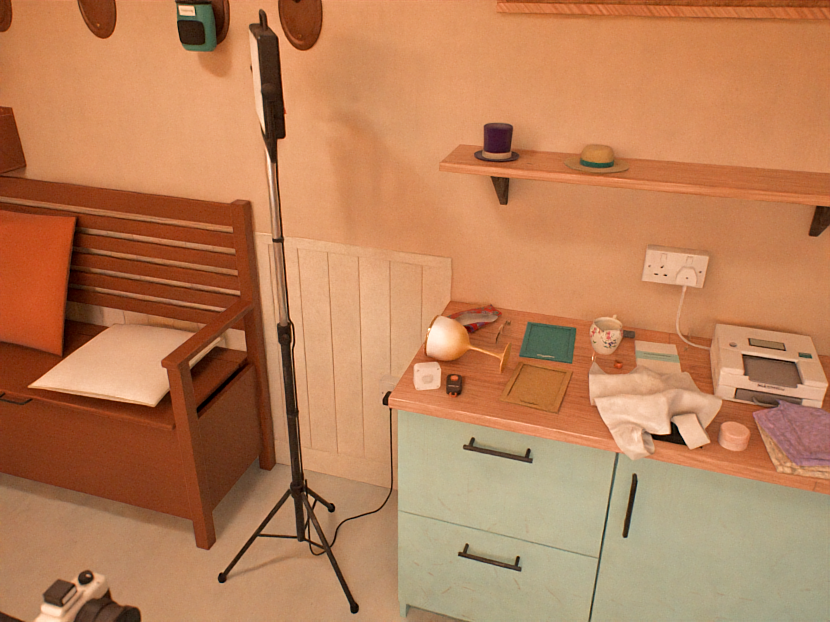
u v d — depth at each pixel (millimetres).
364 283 2118
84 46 2071
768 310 1786
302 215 2088
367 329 2187
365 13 1779
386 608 1995
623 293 1884
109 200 2226
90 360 2077
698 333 1868
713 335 1758
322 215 2067
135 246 2274
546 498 1611
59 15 2053
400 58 1800
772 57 1551
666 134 1682
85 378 2028
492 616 1828
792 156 1621
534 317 1959
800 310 1763
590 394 1598
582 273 1895
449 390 1600
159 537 2232
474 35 1720
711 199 1714
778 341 1666
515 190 1854
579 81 1691
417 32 1759
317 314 2221
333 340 2246
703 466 1421
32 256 2262
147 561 2144
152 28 1979
